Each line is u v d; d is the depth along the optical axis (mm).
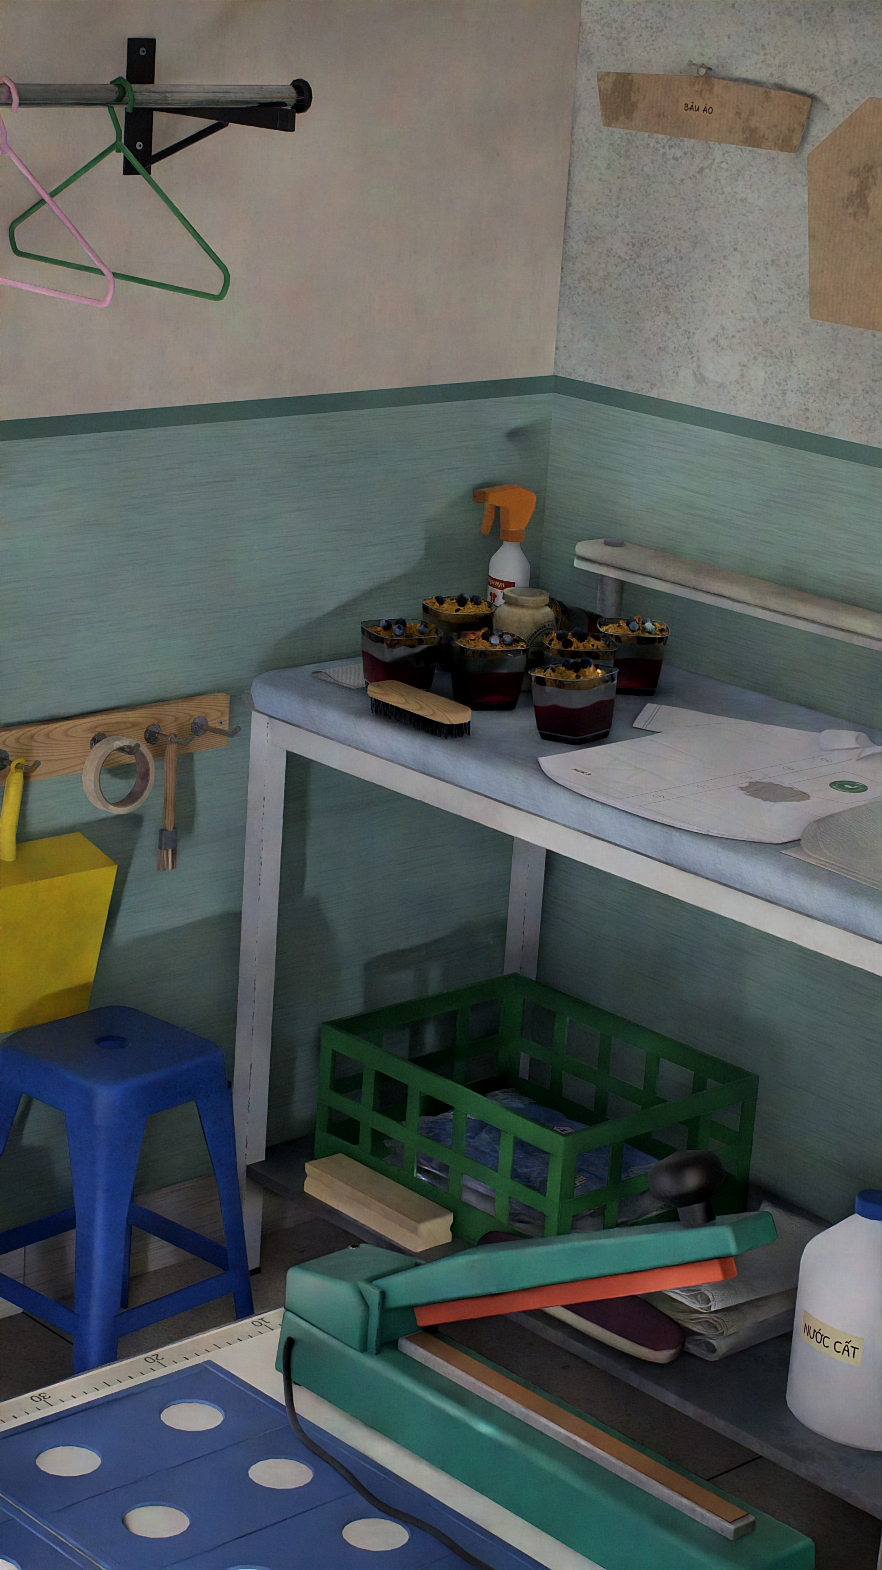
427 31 3913
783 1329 3687
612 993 4325
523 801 3553
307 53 3790
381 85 3884
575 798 3491
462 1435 2041
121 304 3695
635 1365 3600
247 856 3981
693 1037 4219
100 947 3932
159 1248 4136
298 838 4121
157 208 3695
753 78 3887
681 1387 3554
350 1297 2112
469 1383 2069
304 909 4162
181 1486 2020
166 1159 4106
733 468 4009
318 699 3821
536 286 4161
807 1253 3463
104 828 3886
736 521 4019
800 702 3983
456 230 4035
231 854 4045
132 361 3728
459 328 4083
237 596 3938
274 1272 4158
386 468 4058
